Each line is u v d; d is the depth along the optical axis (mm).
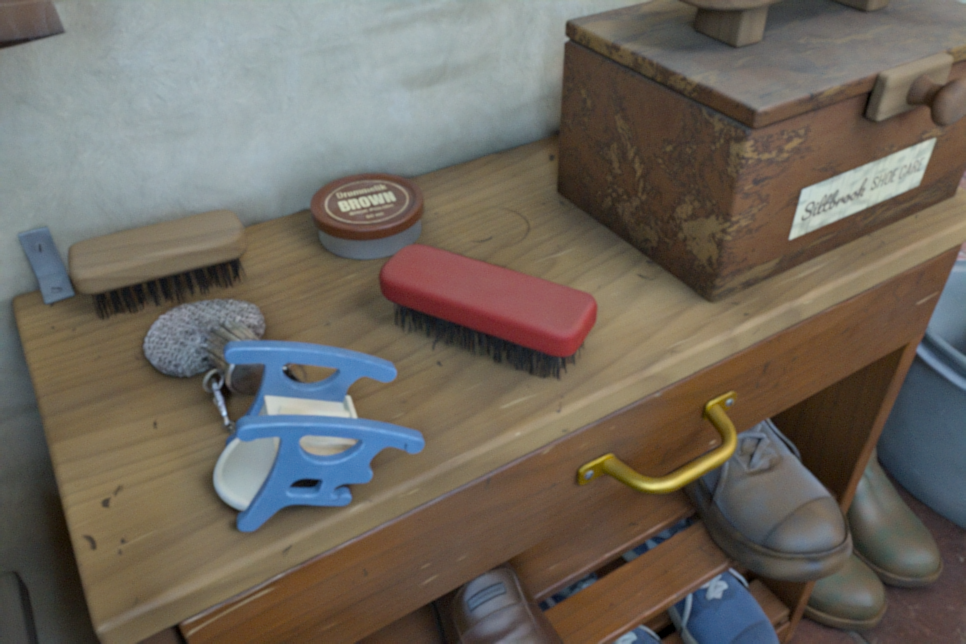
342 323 494
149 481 398
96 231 539
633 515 788
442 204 604
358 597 427
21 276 529
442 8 585
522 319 433
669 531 921
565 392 444
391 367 413
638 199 531
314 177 605
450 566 459
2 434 583
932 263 585
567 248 555
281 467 355
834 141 477
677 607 908
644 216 532
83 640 738
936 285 610
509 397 441
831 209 517
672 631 999
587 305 442
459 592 650
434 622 702
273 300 513
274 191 593
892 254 545
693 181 479
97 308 495
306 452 360
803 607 938
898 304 592
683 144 476
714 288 497
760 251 500
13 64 461
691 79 454
